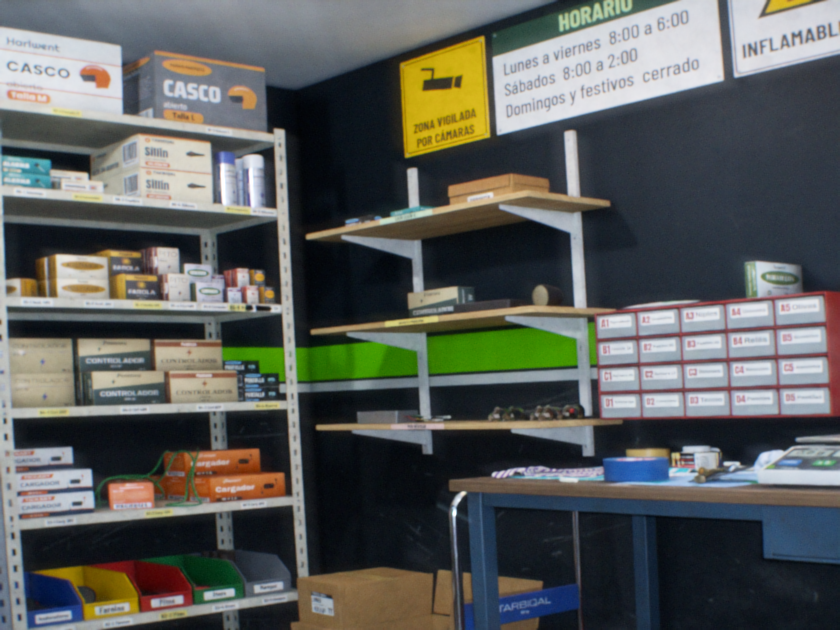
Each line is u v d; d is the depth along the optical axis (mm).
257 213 3356
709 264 2823
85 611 3015
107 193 3285
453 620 2829
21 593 2878
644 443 2987
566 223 3074
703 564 2877
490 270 3340
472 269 3390
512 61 3236
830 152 2580
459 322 3112
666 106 2884
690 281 2865
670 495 2160
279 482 3412
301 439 3929
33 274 3341
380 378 3698
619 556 3061
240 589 3319
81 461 3424
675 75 2857
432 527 3563
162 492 3396
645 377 2769
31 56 2944
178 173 3218
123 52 3426
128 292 3116
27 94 2937
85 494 3023
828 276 2603
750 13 2696
